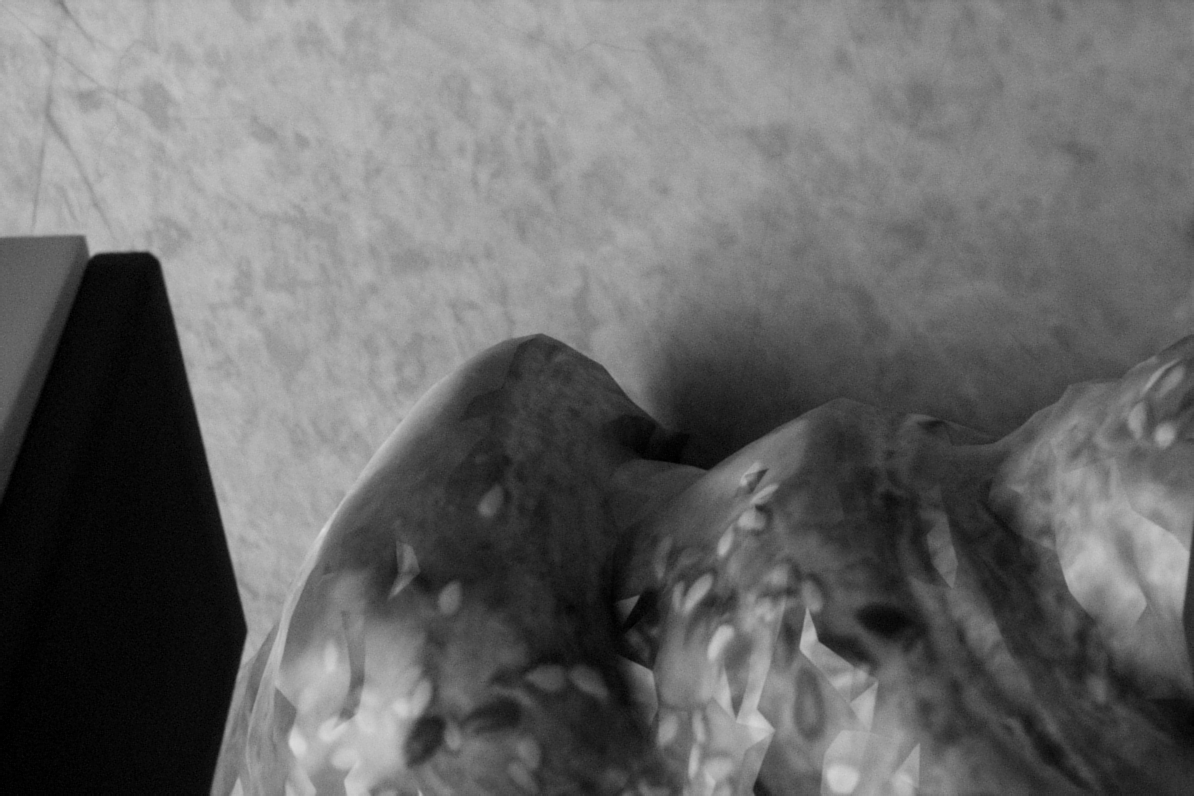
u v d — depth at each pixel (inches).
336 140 7.81
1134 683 5.42
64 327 2.44
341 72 7.67
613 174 7.18
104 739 2.29
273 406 8.55
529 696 6.04
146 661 2.43
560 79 7.15
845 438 6.06
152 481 2.47
